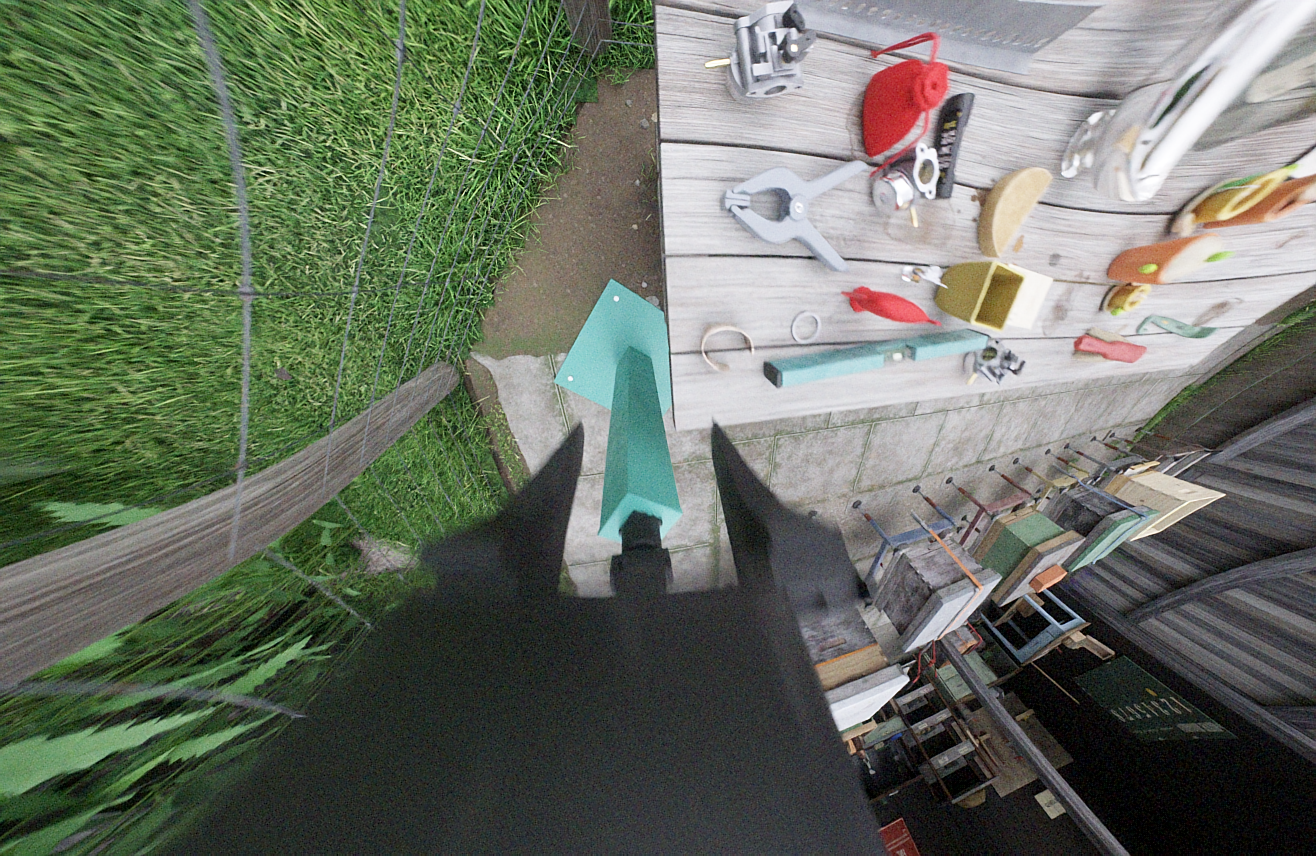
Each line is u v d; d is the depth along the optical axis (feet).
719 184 1.047
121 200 2.246
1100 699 11.082
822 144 1.044
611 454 2.112
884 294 1.108
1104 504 6.202
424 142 2.325
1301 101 1.432
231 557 1.299
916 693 13.368
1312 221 1.883
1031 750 7.570
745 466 0.455
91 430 2.853
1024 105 1.110
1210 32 0.980
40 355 2.570
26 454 2.797
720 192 1.061
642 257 3.390
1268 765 8.922
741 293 1.259
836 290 1.345
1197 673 9.325
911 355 1.457
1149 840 11.005
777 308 1.324
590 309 3.521
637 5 2.269
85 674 4.188
